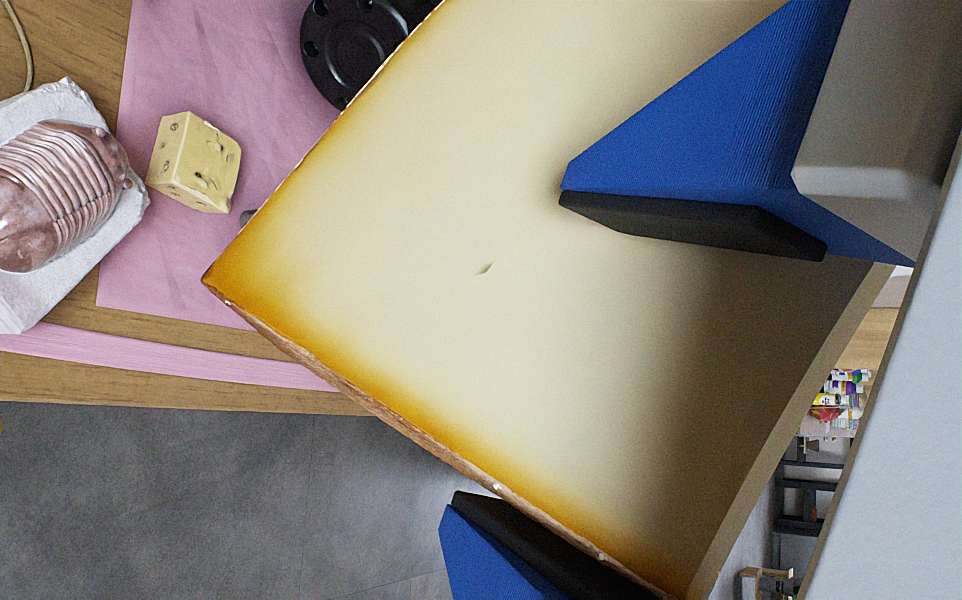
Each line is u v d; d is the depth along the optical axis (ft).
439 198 0.423
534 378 0.334
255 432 5.737
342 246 0.435
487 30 0.501
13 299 1.066
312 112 1.689
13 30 1.134
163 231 1.362
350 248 0.431
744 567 20.907
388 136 0.480
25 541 4.268
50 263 1.114
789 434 0.295
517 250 0.378
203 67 1.436
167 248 1.369
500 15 0.505
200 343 1.432
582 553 0.310
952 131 0.186
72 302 1.218
